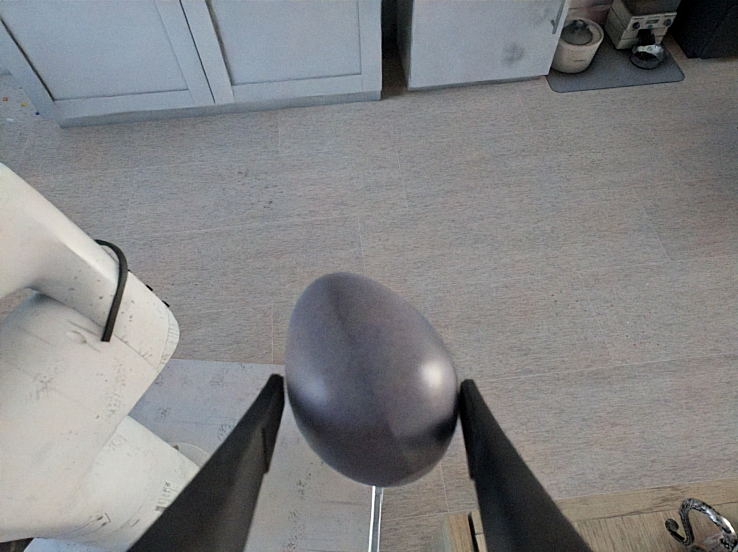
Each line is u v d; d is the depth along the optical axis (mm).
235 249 1621
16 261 278
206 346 1444
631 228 1633
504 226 1648
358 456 158
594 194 1711
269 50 1703
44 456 287
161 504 426
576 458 1264
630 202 1690
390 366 157
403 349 161
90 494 335
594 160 1793
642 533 407
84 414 302
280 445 571
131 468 375
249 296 1528
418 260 1585
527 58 1863
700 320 1457
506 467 136
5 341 298
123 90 1768
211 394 604
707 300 1490
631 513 415
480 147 1838
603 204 1687
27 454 281
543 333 1445
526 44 1815
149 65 1701
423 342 167
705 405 1328
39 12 1523
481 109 1945
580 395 1348
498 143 1847
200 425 585
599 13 2172
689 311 1473
